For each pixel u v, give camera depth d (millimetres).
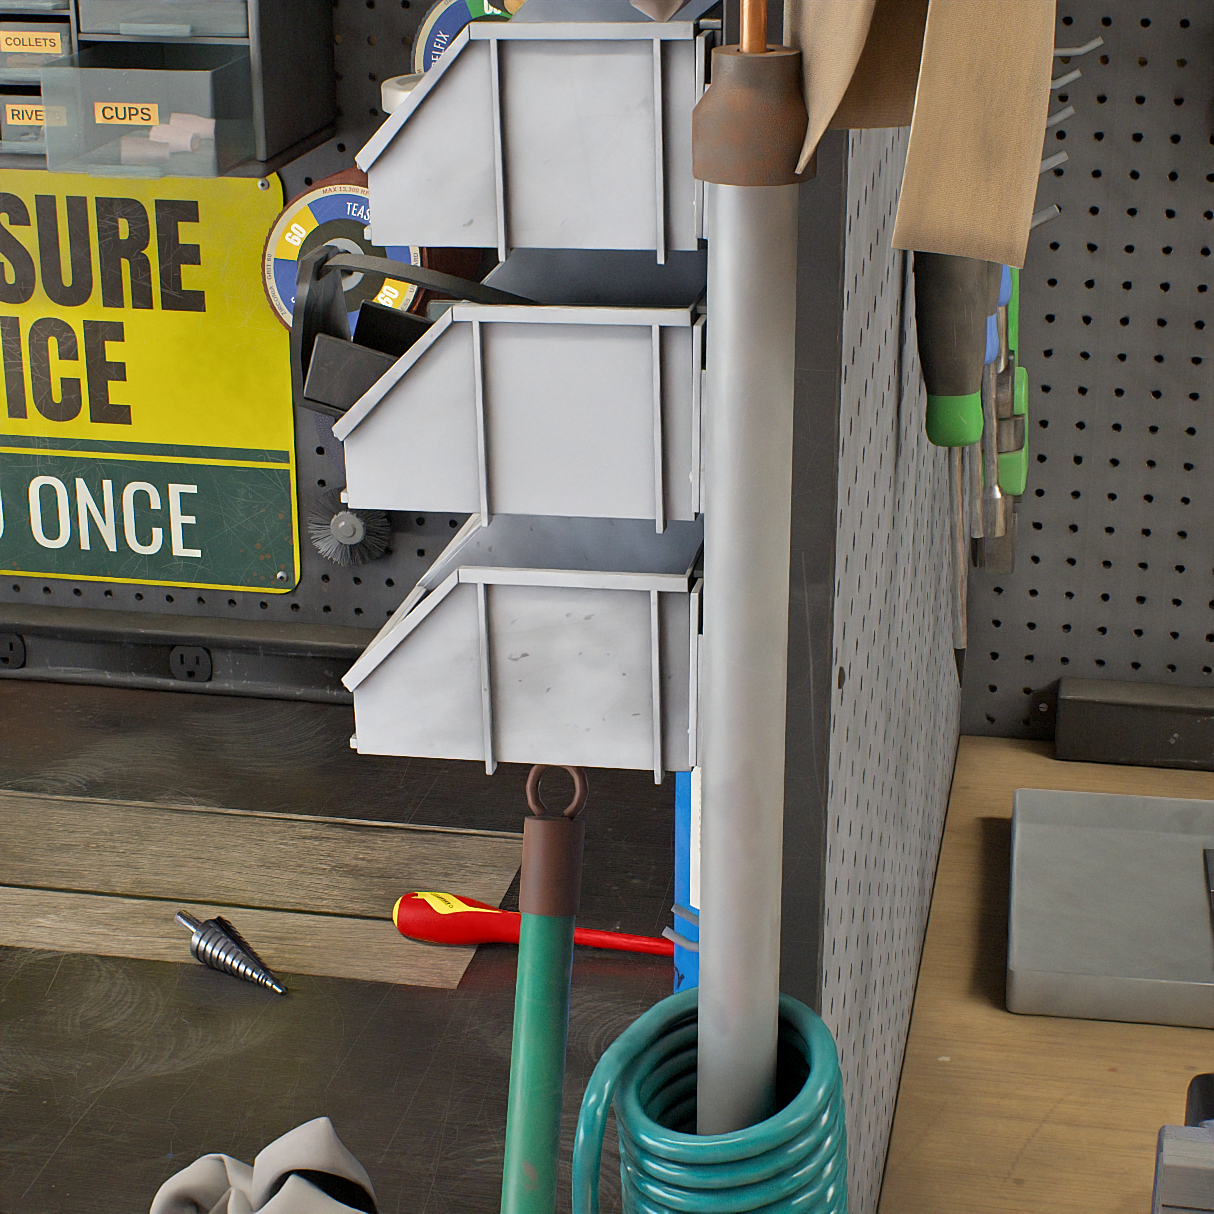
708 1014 835
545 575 887
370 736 925
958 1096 1410
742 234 741
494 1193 1321
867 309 918
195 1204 1271
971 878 1663
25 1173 1339
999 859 1689
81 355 1918
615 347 857
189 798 1781
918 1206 1310
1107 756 1830
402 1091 1416
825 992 935
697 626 876
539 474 878
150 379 1914
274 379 1894
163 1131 1377
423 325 931
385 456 886
